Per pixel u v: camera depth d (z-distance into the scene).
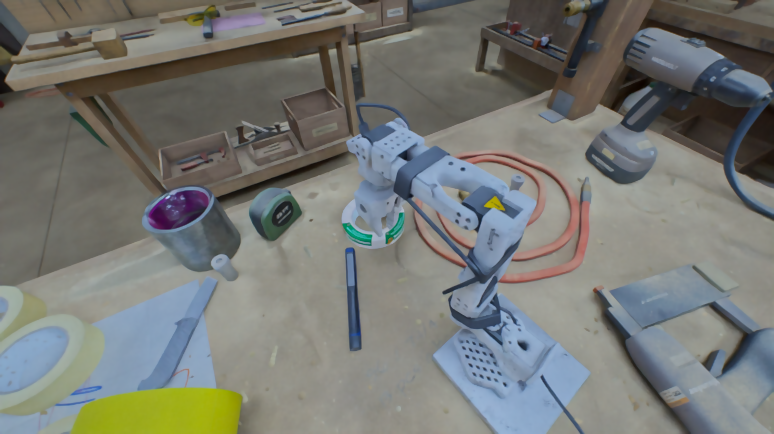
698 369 0.363
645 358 0.389
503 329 0.363
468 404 0.391
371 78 2.834
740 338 0.440
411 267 0.523
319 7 1.433
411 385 0.406
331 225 0.586
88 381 0.415
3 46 2.534
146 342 0.447
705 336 0.443
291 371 0.419
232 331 0.456
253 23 1.318
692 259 0.526
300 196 0.639
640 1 0.617
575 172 0.675
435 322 0.460
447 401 0.393
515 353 0.348
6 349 0.407
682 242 0.549
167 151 1.748
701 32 1.311
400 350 0.435
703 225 0.574
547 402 0.378
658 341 0.388
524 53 2.362
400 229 0.552
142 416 0.269
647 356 0.387
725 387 0.362
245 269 0.525
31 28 1.258
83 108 1.192
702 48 0.486
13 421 0.387
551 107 0.839
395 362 0.425
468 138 0.763
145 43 1.192
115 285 0.508
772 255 0.530
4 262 1.567
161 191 1.564
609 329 0.451
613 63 0.719
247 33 1.252
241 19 1.353
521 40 2.422
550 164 0.694
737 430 0.323
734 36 1.236
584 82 0.737
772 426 0.374
